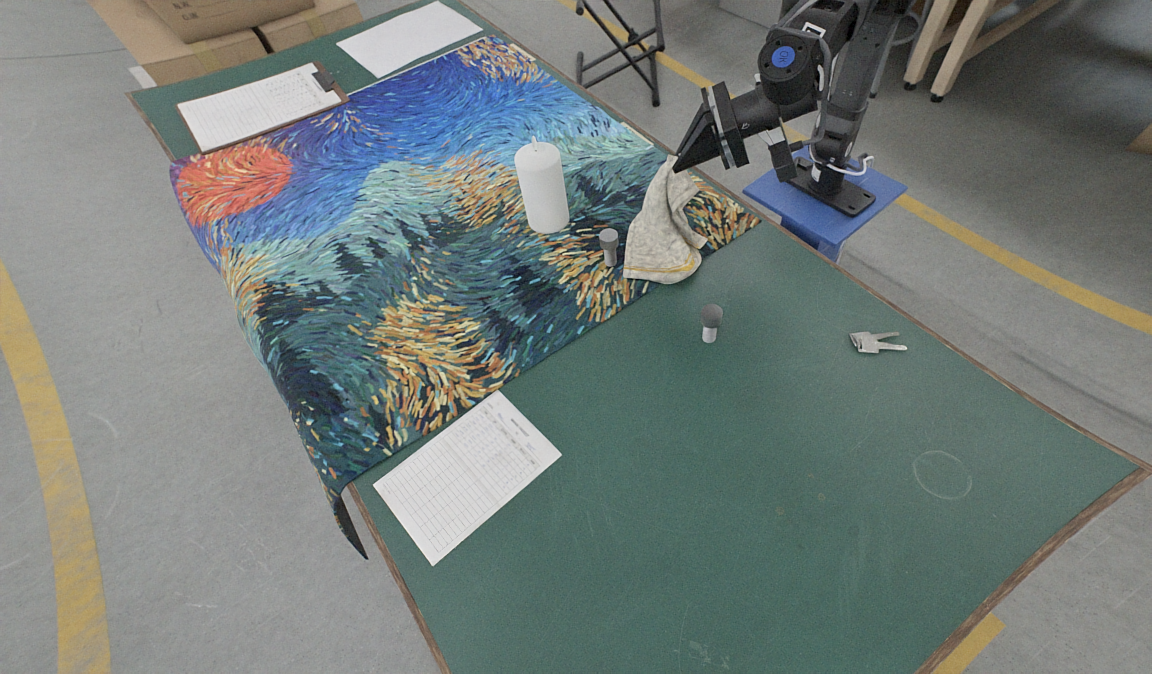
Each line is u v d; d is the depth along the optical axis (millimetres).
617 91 2670
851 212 1174
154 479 1707
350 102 1384
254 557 1552
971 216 2066
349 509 1607
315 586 1496
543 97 1341
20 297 2149
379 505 807
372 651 1400
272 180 1233
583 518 775
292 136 1321
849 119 1067
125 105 2827
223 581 1524
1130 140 2205
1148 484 1516
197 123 1363
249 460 1717
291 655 1411
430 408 885
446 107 1345
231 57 2248
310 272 1065
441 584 740
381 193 1184
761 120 816
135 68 3001
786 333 922
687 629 691
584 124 1265
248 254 1098
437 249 1081
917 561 717
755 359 899
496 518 784
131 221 2366
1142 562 1422
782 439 820
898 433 813
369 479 830
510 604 721
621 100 2628
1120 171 2125
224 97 1423
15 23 3160
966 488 764
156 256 2244
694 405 860
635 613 705
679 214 958
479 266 1048
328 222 1146
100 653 1469
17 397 1908
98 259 2248
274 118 1355
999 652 1323
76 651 1480
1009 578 703
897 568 714
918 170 2222
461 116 1320
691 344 923
